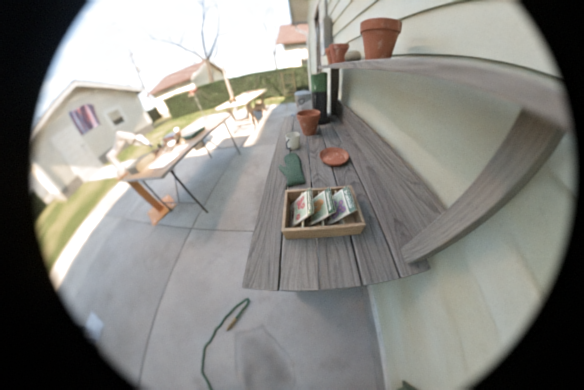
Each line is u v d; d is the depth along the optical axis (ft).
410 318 0.988
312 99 2.850
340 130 2.874
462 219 0.477
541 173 0.218
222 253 3.496
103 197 5.655
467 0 0.301
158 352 1.271
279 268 1.014
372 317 1.856
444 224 0.587
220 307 2.409
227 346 1.769
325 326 2.118
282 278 0.934
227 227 4.176
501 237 0.397
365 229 1.183
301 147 2.438
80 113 2.228
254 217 4.437
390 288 1.500
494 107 0.414
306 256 1.057
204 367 1.328
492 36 0.283
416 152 1.152
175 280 2.773
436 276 0.837
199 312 2.252
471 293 0.487
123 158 10.868
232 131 10.333
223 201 5.079
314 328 2.106
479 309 0.388
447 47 0.581
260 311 2.401
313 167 1.964
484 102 0.466
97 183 7.313
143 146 12.626
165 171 2.904
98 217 4.324
